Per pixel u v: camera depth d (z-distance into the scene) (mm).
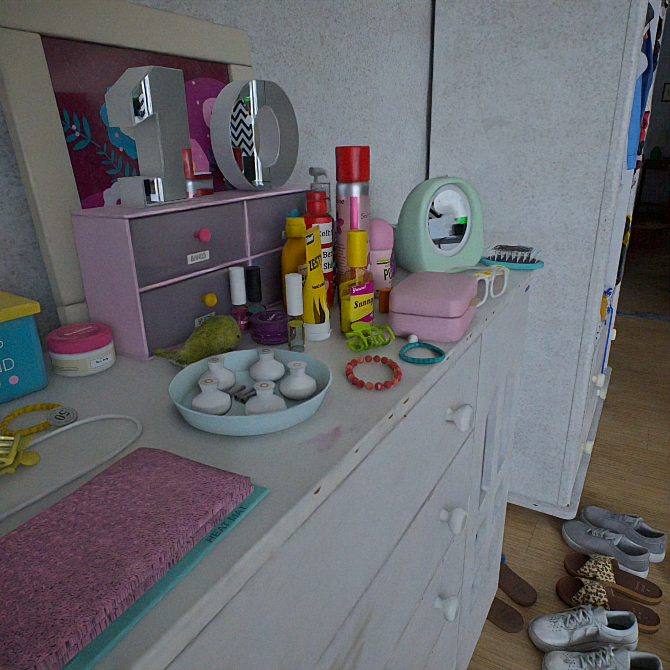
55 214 565
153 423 440
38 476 372
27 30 530
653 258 5120
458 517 665
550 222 1380
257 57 854
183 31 696
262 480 363
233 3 791
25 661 221
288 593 367
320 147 1049
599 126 1262
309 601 397
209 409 428
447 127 1437
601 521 1586
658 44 1822
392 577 555
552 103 1296
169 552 282
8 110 525
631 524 1524
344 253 712
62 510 317
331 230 702
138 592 263
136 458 364
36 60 538
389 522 521
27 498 349
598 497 1764
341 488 414
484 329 684
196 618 266
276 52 892
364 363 549
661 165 7021
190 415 415
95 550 282
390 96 1271
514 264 912
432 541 669
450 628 843
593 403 1966
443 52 1384
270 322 597
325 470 372
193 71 725
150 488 331
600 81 1234
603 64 1221
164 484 335
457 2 1333
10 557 280
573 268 1386
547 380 1511
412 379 510
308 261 575
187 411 413
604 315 1526
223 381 474
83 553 281
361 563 475
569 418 1513
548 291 1435
